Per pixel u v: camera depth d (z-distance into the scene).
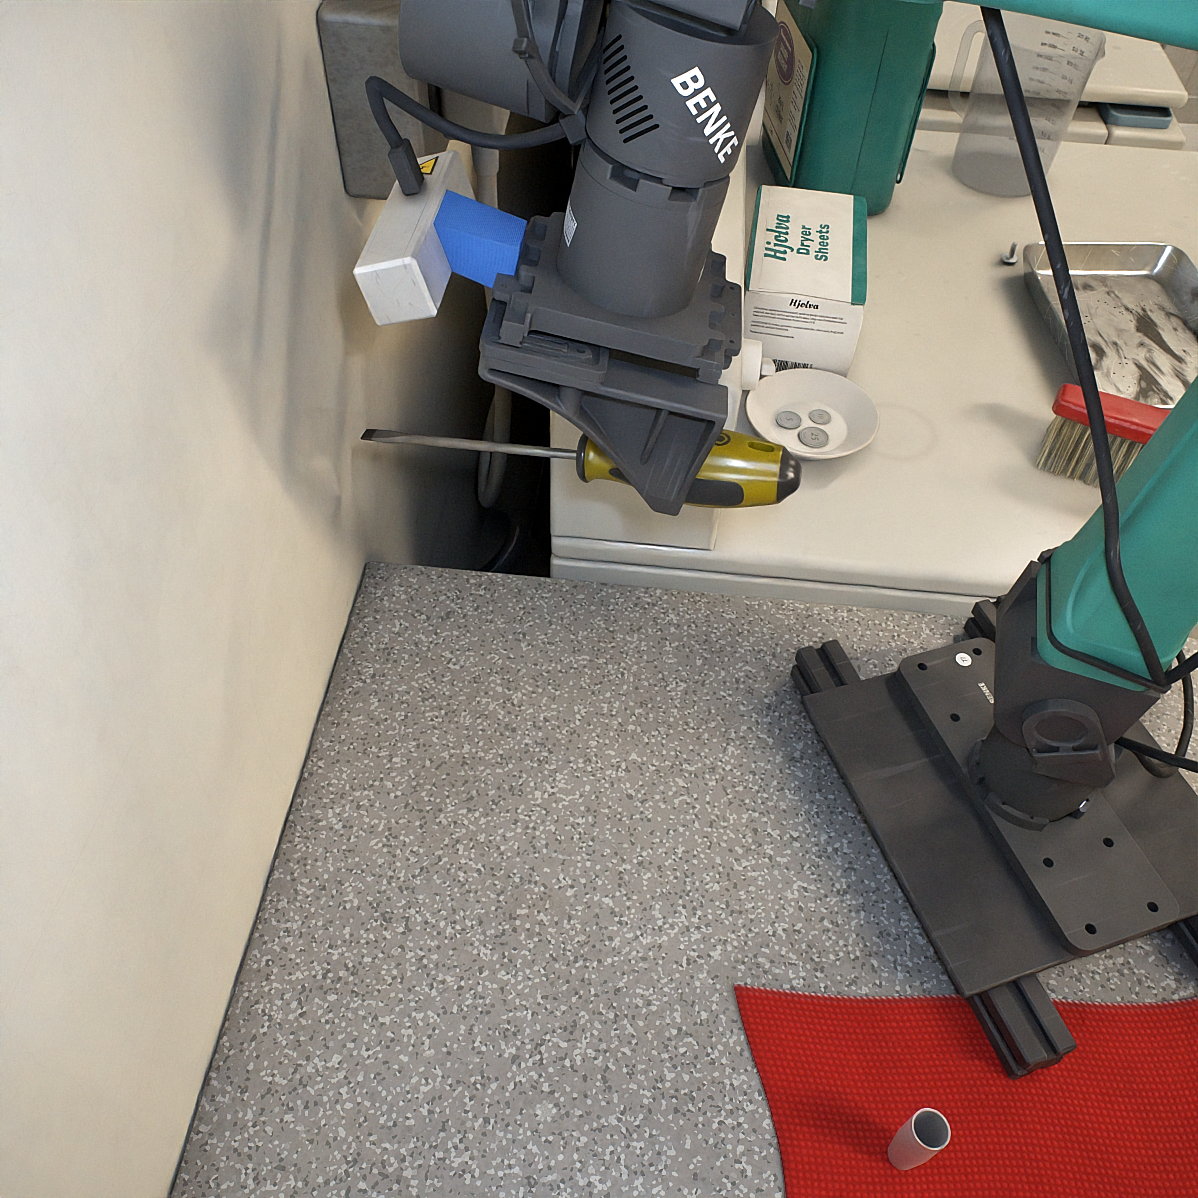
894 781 0.630
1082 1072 0.563
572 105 0.360
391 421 0.816
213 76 0.452
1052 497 0.835
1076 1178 0.531
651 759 0.677
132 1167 0.474
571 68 0.359
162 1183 0.509
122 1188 0.465
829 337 0.863
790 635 0.745
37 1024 0.382
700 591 0.819
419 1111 0.541
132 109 0.388
